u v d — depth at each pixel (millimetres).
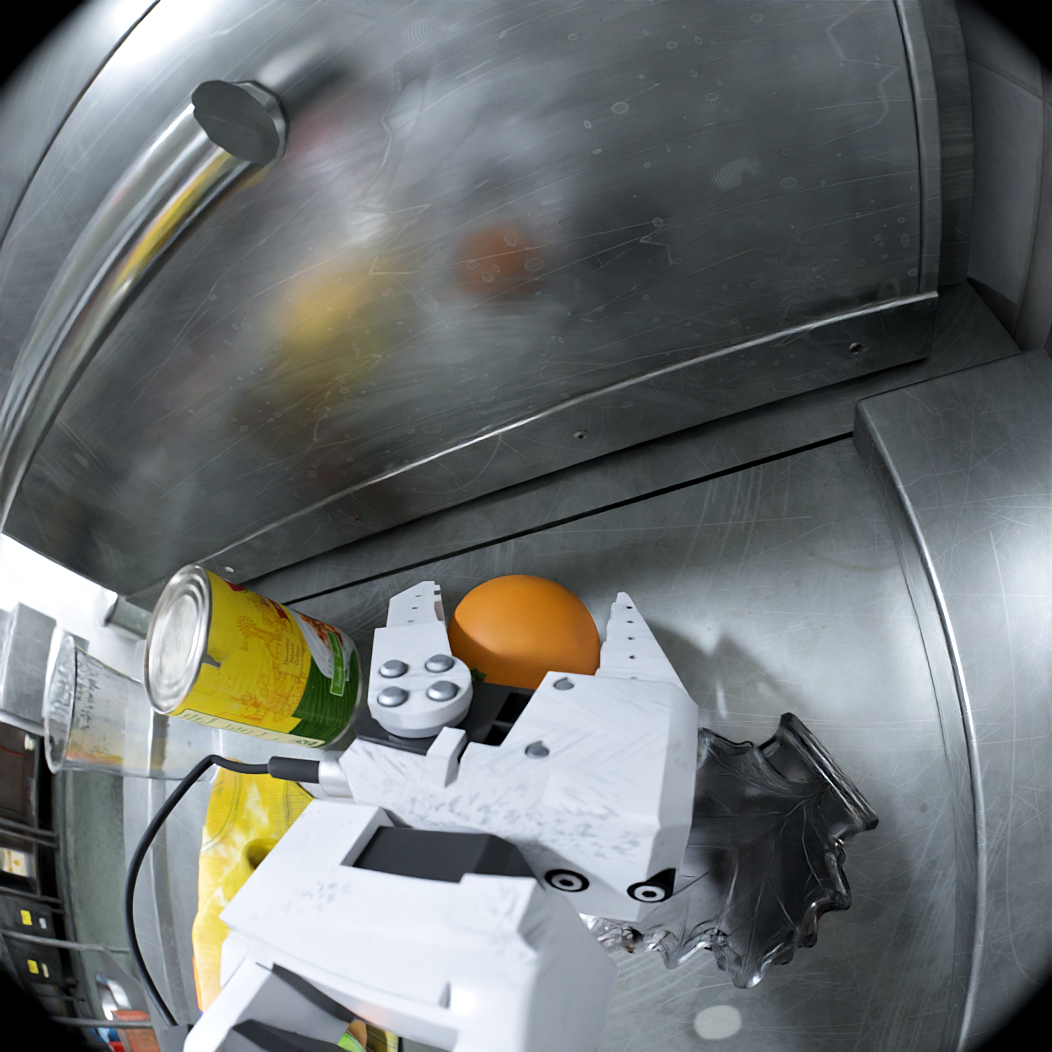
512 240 152
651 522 233
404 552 295
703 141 119
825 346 190
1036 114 71
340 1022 53
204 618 196
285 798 255
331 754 101
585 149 123
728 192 134
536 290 170
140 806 307
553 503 262
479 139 119
